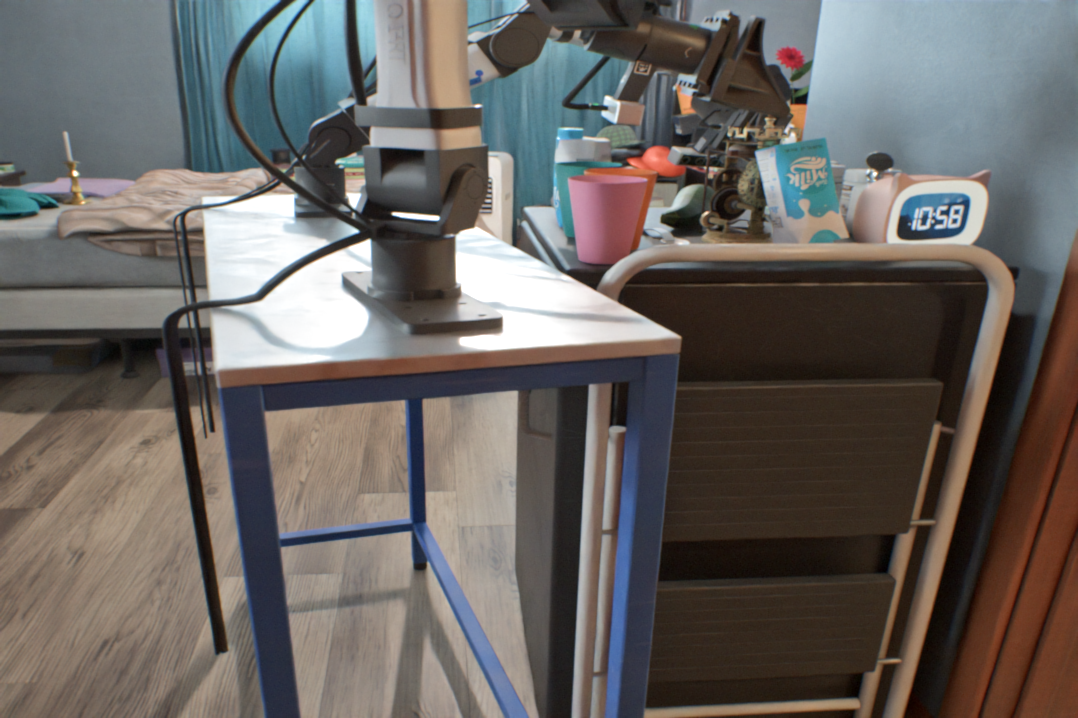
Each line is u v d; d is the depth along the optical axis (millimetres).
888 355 1007
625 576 738
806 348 995
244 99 4067
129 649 1474
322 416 2497
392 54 654
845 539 1111
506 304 737
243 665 1439
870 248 896
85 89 4036
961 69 1138
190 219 2479
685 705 1206
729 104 902
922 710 1260
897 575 1108
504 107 4117
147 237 2459
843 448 989
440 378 612
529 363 625
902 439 990
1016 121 1034
